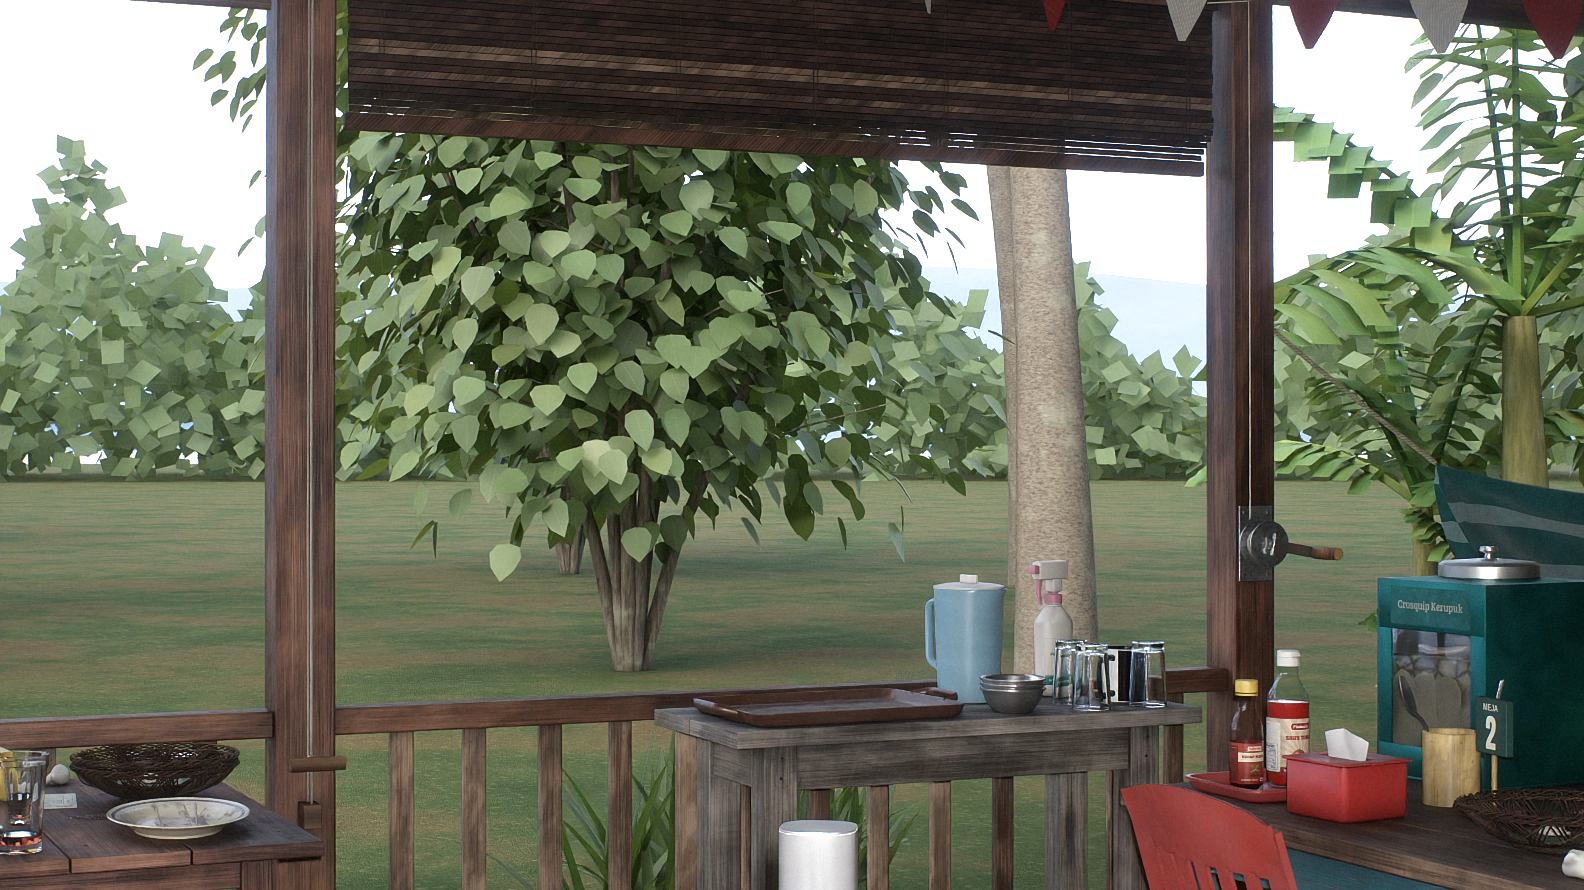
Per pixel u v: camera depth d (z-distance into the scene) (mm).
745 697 4167
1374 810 3138
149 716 3850
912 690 4414
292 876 3920
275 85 3932
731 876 4114
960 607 4240
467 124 4110
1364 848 2950
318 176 3945
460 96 4092
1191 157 4719
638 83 4211
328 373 3950
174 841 3101
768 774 3878
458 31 4077
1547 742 3455
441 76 4064
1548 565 5107
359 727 3988
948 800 4467
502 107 4130
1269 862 2920
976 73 4489
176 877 3107
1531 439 7811
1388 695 3586
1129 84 4628
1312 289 7133
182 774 3372
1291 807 3201
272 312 3947
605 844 5589
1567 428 7983
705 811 4114
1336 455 8320
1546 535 5100
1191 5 4597
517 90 4119
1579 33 5141
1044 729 4047
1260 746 3373
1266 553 4655
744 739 3820
